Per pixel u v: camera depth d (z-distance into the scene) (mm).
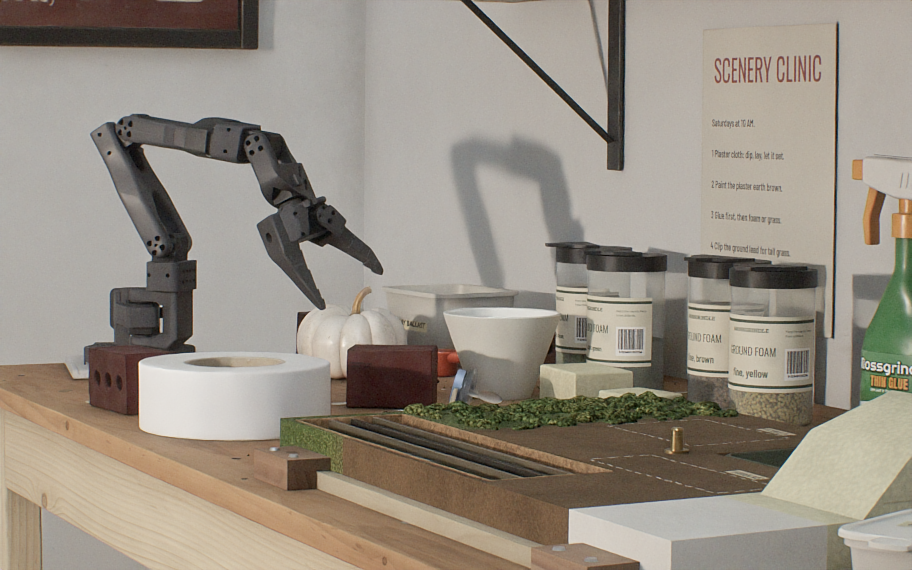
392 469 1428
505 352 1991
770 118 2054
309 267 2840
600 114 2336
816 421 1875
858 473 1226
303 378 1758
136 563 2755
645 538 1154
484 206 2574
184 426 1741
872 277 1927
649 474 1349
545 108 2441
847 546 1184
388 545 1312
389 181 2800
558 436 1513
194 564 1676
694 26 2172
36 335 2680
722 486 1305
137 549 1796
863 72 1932
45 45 2642
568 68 2394
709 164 2147
